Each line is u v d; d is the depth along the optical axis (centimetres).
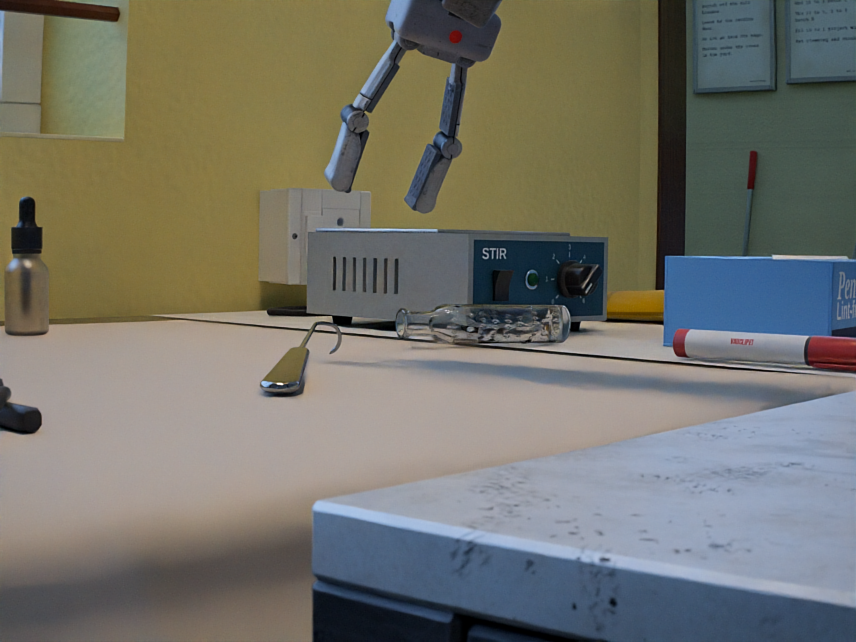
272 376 60.2
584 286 98.4
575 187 158.6
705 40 462.0
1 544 30.9
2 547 30.8
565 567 22.5
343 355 80.0
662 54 169.2
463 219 145.3
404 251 98.5
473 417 52.0
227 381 64.8
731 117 457.9
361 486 39.5
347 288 103.5
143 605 33.0
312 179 130.0
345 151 72.3
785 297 84.3
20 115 123.2
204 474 38.4
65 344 83.8
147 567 33.3
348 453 42.8
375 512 25.4
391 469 41.1
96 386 61.2
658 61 169.4
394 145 137.4
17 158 107.2
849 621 19.1
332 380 65.9
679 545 22.7
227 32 121.5
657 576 21.3
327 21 130.0
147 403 55.5
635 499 26.9
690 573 21.0
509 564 23.2
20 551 31.1
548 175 154.9
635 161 166.9
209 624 34.2
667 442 34.6
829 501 26.5
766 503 26.4
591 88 159.8
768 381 66.9
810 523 24.4
